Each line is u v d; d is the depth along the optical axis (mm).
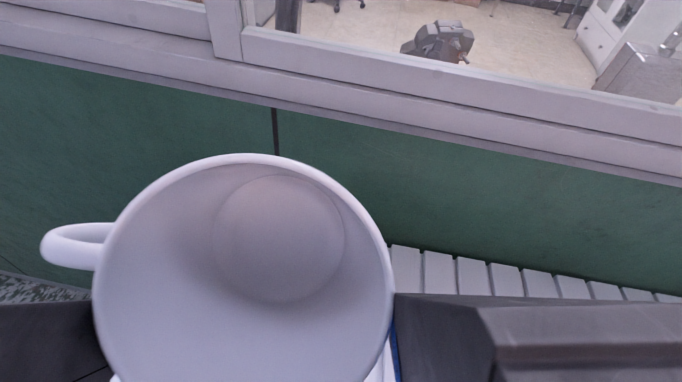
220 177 127
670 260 540
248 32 413
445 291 478
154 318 114
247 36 411
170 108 485
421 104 431
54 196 734
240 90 464
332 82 435
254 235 173
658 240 511
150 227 108
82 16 472
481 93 413
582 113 410
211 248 162
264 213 173
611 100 399
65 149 601
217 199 150
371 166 501
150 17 455
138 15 456
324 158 505
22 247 995
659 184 435
